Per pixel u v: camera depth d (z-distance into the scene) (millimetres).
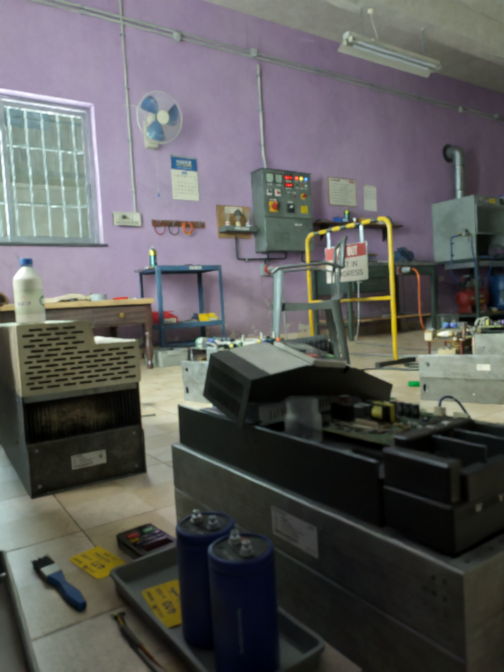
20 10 4010
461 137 7101
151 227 4630
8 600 675
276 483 724
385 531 558
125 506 1126
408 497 529
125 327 4510
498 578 521
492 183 7521
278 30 5370
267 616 564
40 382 1216
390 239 3168
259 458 753
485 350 1921
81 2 4264
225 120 5035
